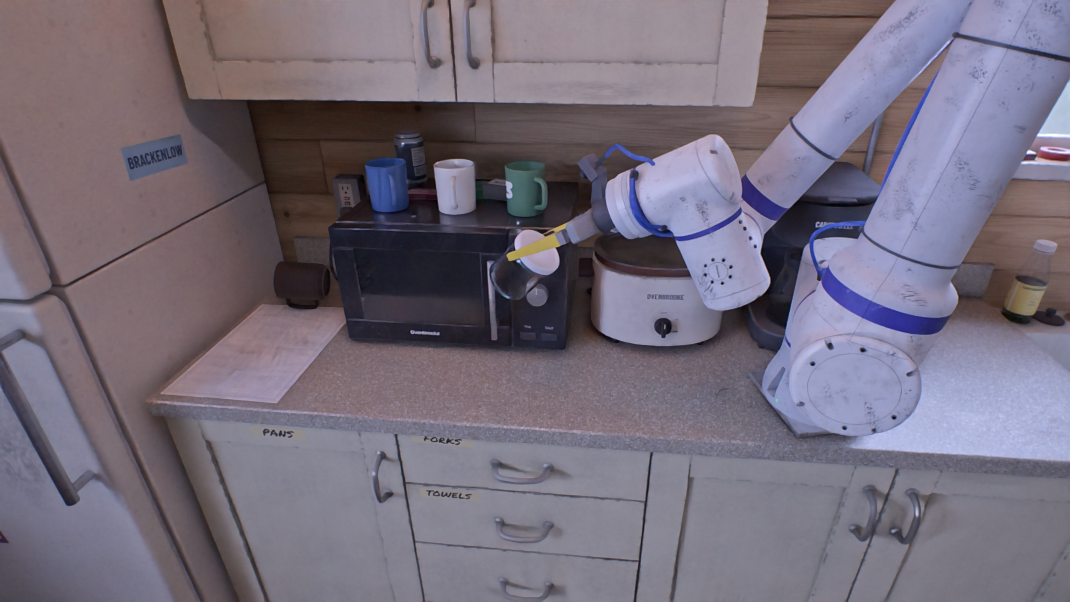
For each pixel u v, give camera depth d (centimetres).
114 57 100.1
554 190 132.4
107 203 100.3
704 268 80.0
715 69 99.6
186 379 112.7
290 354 120.6
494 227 111.8
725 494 107.0
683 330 118.5
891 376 72.0
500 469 108.8
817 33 121.5
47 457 95.0
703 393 108.8
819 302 77.1
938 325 70.3
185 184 118.9
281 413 104.6
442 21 100.5
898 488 101.2
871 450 95.0
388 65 104.9
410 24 102.0
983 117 59.1
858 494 102.7
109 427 102.9
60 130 90.8
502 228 111.7
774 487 105.0
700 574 117.9
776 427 100.1
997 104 58.1
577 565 119.3
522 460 107.1
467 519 116.2
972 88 59.1
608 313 121.1
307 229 155.8
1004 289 143.4
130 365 107.0
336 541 125.0
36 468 105.5
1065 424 100.3
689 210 77.0
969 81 59.2
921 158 64.5
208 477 118.5
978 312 136.6
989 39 57.2
